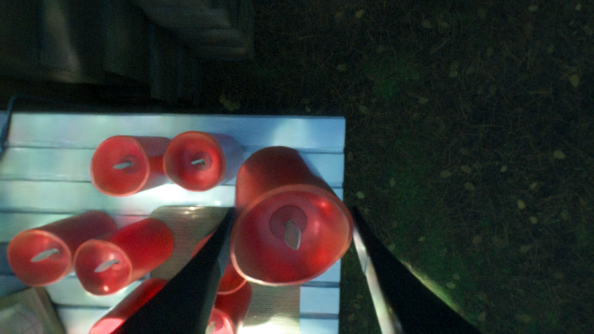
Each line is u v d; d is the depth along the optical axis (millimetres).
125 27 637
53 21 465
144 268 349
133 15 661
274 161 188
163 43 805
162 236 387
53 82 673
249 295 398
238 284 321
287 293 415
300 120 395
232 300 350
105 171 330
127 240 336
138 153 336
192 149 334
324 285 420
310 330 423
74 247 339
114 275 347
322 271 175
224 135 371
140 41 693
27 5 418
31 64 436
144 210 414
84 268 336
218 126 400
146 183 319
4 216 422
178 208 408
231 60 1076
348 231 162
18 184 417
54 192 416
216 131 400
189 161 335
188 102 1042
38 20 444
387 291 114
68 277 430
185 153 333
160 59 797
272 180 156
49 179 427
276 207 174
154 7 684
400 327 100
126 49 642
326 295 417
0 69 507
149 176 318
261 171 177
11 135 410
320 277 415
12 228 423
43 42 453
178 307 107
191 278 120
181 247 414
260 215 173
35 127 408
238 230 152
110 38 605
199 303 109
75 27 500
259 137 399
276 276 174
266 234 179
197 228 410
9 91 575
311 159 400
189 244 413
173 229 411
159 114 413
